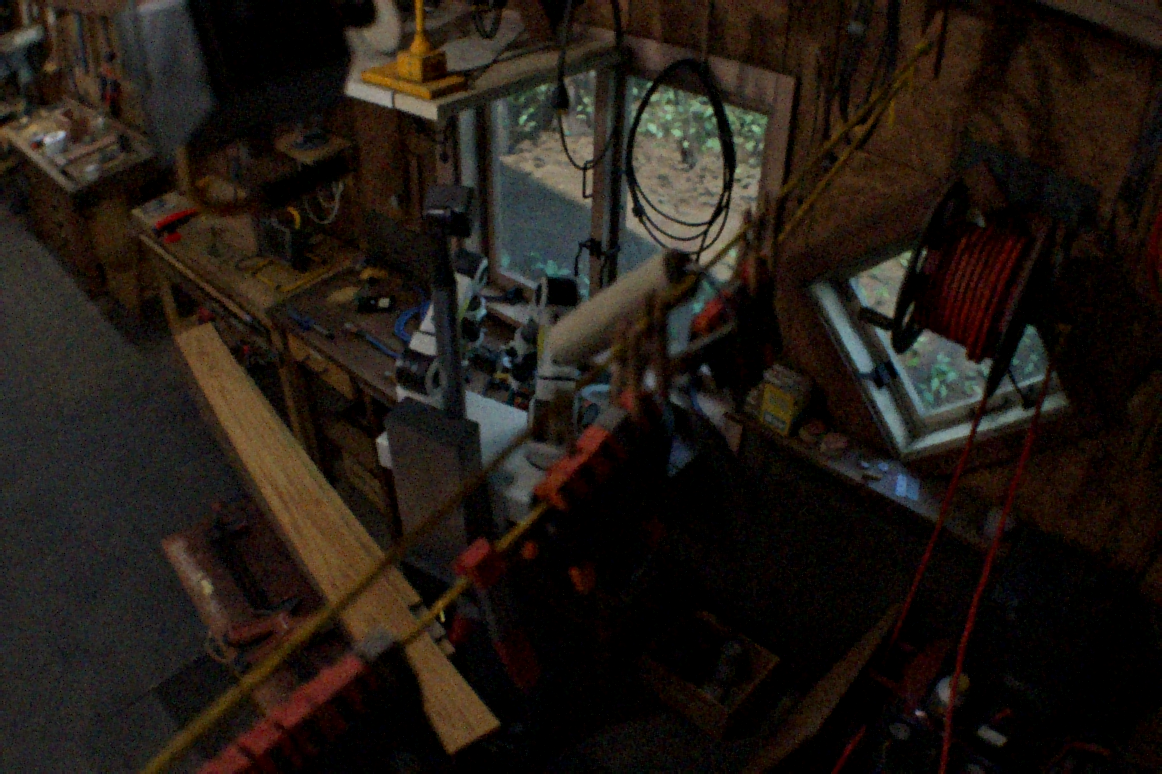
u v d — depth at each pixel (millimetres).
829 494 2228
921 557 2099
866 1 1193
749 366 1094
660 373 828
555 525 865
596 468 858
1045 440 1676
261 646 1738
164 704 2540
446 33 2044
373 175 2965
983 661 1664
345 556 1945
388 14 1749
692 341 1018
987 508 1865
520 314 2788
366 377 2621
